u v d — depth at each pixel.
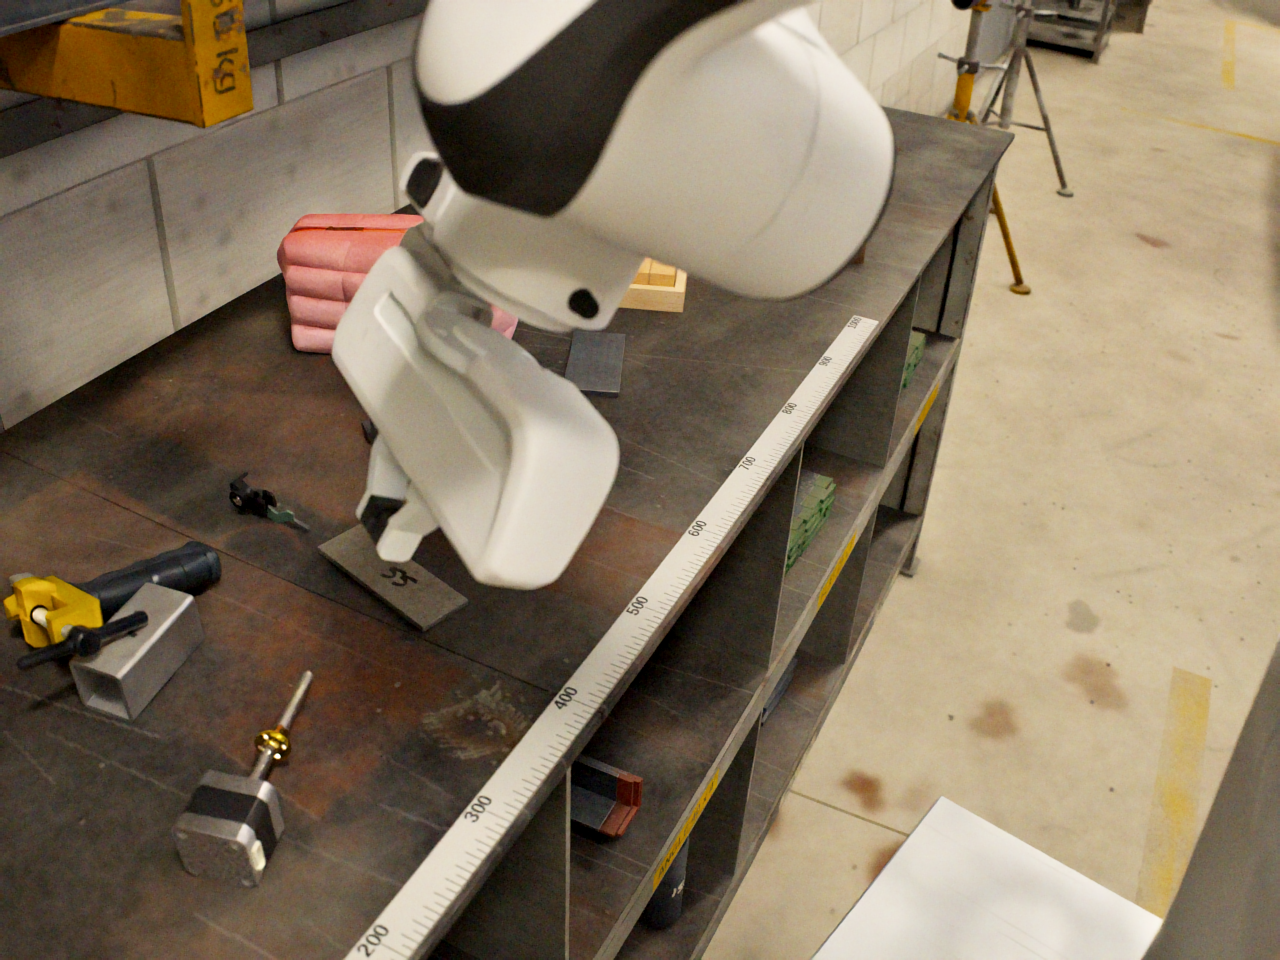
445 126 0.340
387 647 0.735
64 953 0.533
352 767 0.649
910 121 1.761
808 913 1.559
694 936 1.371
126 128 1.074
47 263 1.035
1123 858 1.639
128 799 0.618
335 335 0.585
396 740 0.669
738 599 1.210
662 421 0.979
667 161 0.345
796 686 1.747
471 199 0.468
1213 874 0.429
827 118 0.375
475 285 0.481
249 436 0.936
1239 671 1.989
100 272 1.098
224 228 1.242
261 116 1.242
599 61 0.308
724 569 1.199
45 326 1.054
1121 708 1.908
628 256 0.477
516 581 0.466
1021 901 0.702
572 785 1.057
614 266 0.475
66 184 1.029
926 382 1.788
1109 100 5.304
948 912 0.695
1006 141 1.705
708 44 0.307
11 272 1.000
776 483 1.114
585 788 1.053
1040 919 0.690
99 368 1.133
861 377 1.529
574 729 0.681
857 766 1.793
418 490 0.505
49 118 0.959
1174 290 3.416
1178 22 7.244
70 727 0.660
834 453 1.606
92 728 0.660
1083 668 1.992
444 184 0.500
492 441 0.475
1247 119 5.236
